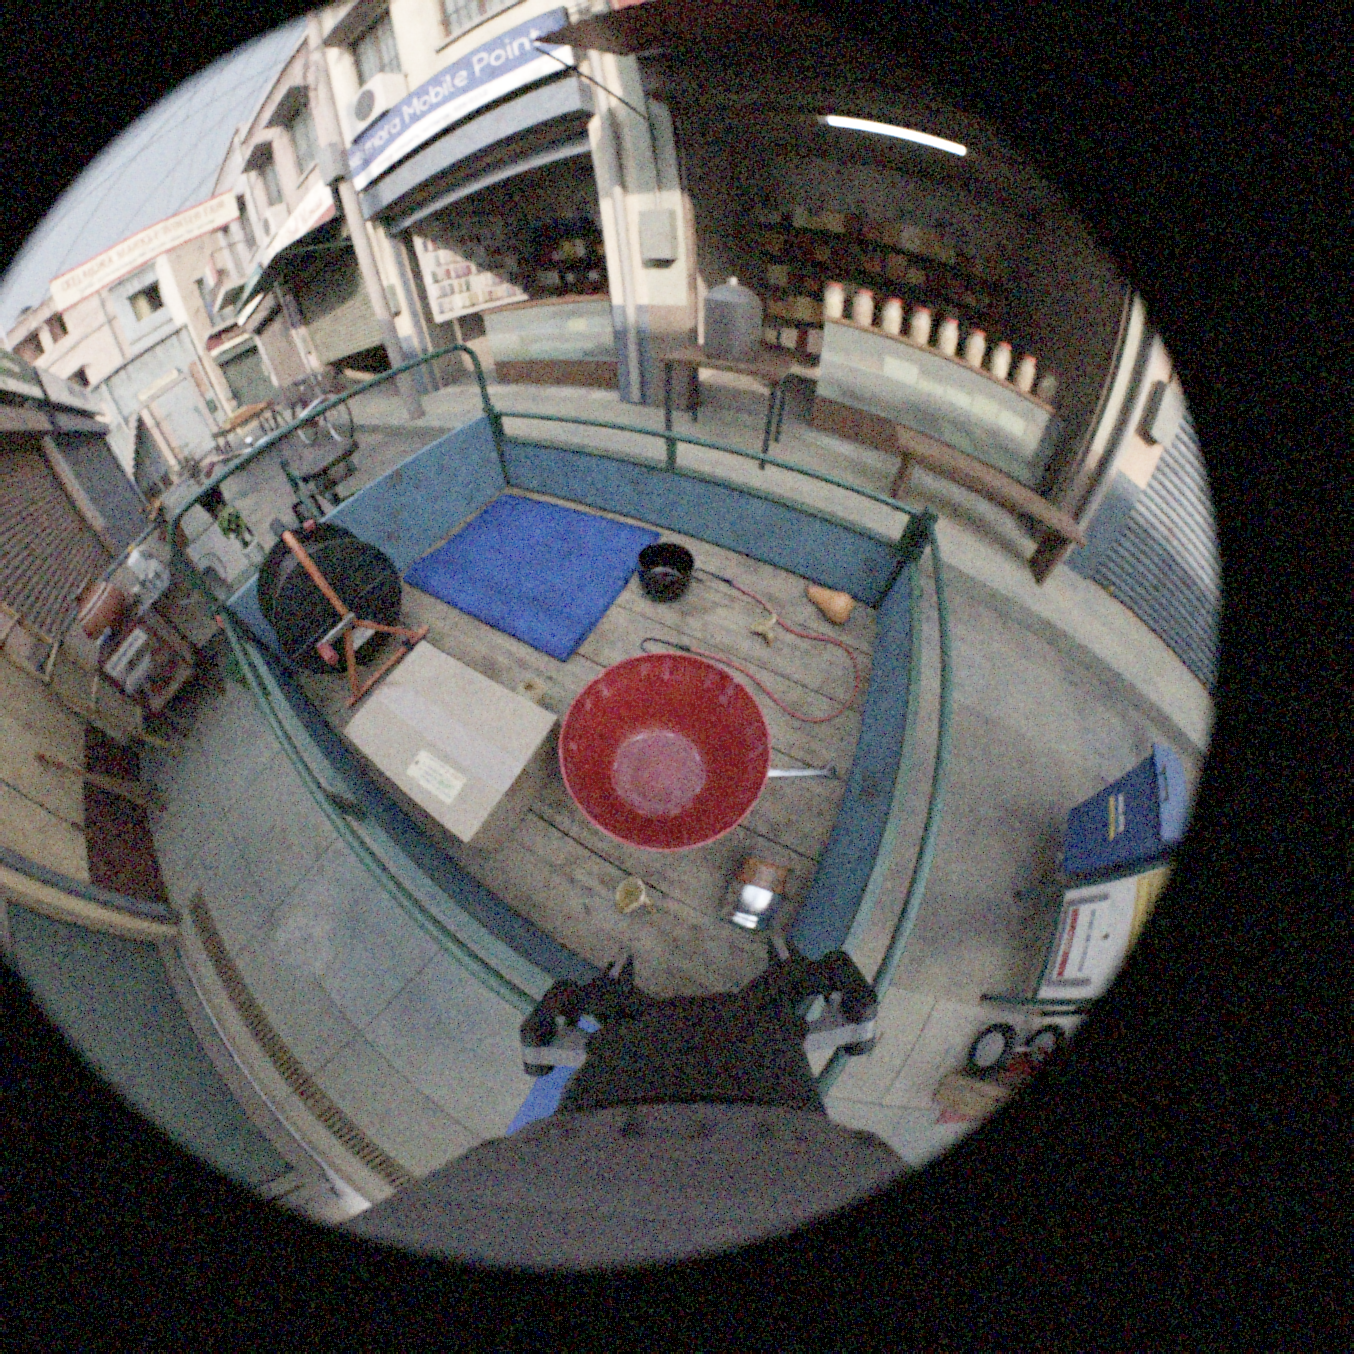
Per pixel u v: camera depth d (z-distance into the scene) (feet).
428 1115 1.367
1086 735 2.021
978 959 1.290
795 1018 0.222
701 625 2.486
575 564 3.024
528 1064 0.260
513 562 3.149
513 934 1.165
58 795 1.734
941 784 0.796
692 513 2.916
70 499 5.772
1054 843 1.540
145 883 2.436
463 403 11.708
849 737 1.787
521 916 1.492
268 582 2.105
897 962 0.502
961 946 1.514
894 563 2.008
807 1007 0.664
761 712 1.527
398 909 2.999
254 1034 1.648
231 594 4.829
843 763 1.701
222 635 5.893
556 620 2.570
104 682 3.647
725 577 2.689
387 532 3.034
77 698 2.554
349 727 1.831
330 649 1.952
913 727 1.209
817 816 1.559
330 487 2.936
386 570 2.363
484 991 2.417
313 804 3.834
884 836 0.973
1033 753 2.421
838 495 5.717
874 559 2.107
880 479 5.995
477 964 0.746
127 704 4.153
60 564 4.402
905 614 1.697
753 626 2.387
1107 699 2.033
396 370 2.413
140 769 4.195
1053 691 2.744
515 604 2.712
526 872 1.641
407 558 3.327
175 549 1.576
